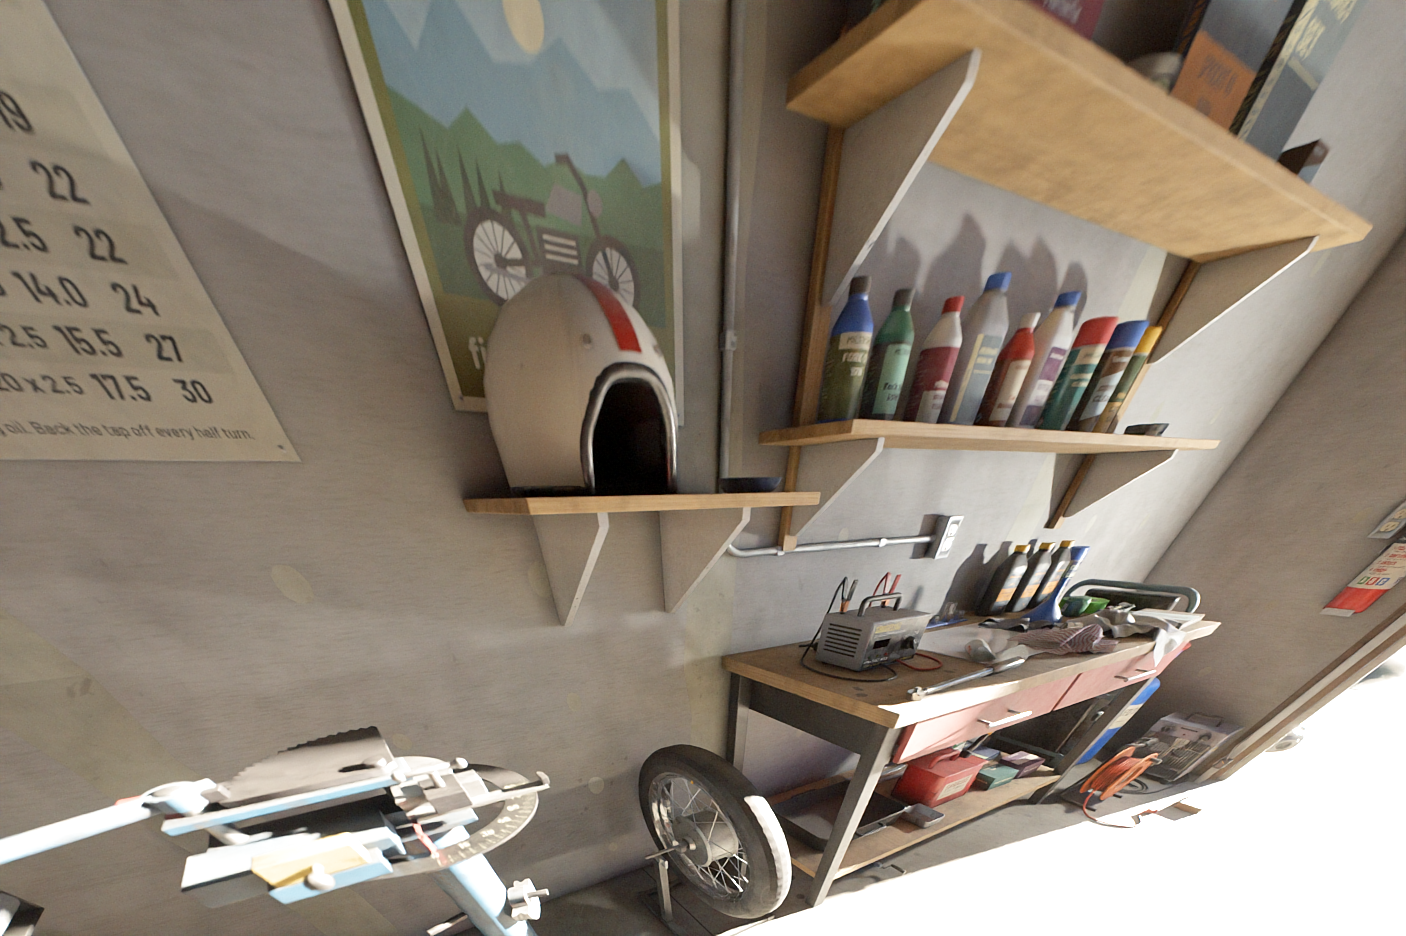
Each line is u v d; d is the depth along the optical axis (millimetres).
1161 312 1094
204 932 1059
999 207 790
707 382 769
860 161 627
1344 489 1553
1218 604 1904
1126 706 1630
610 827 1491
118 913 934
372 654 821
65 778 740
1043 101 584
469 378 634
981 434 836
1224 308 1034
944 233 779
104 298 473
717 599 1075
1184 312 1075
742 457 880
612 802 1409
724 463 857
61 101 402
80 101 405
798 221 683
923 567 1324
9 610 591
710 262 669
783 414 860
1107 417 1088
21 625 605
